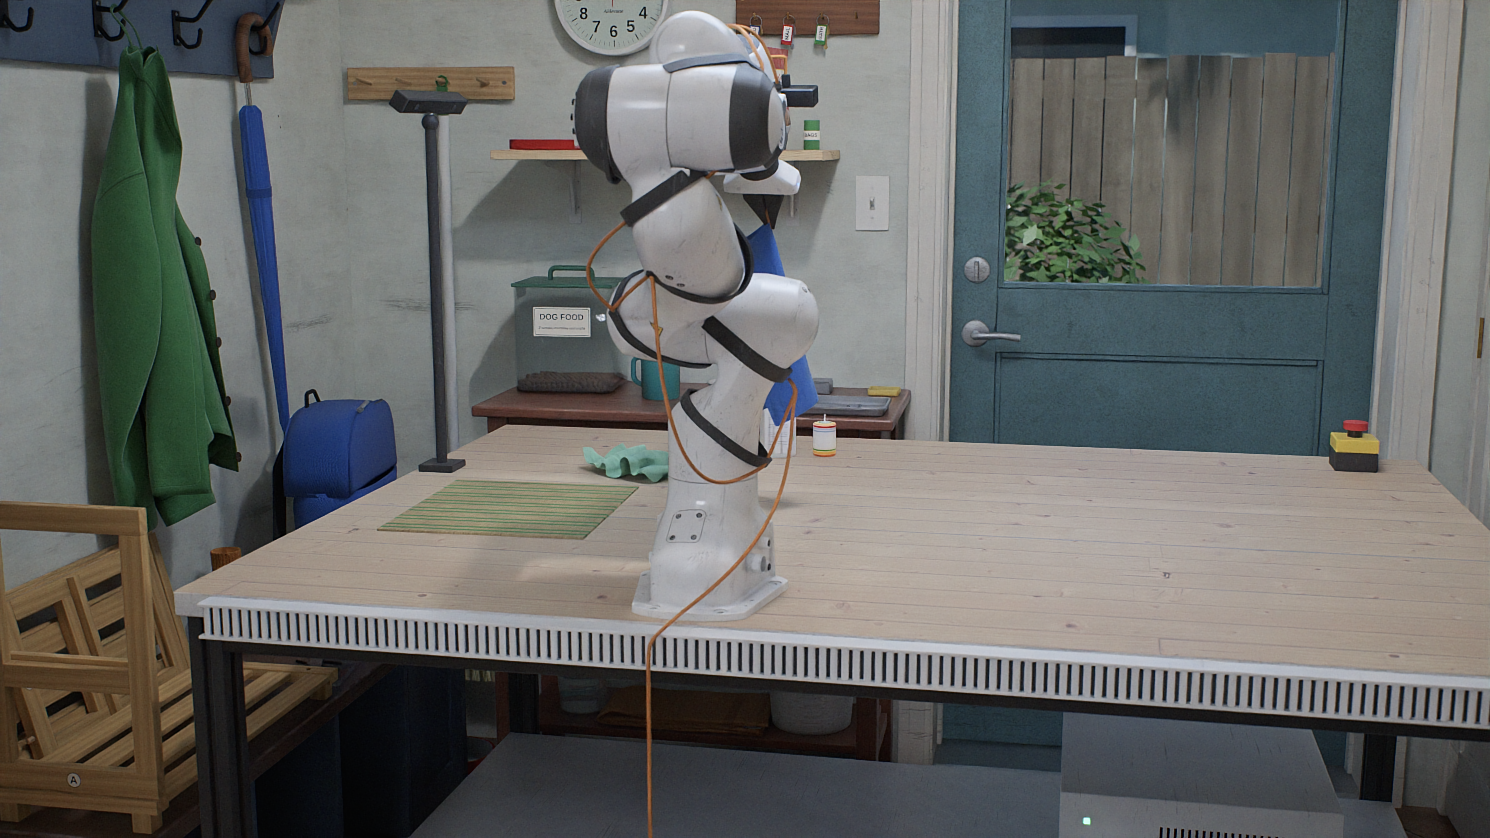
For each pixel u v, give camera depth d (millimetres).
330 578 1987
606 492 2452
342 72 3473
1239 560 2077
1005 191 3415
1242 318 3365
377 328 3563
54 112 2486
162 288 2554
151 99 2534
